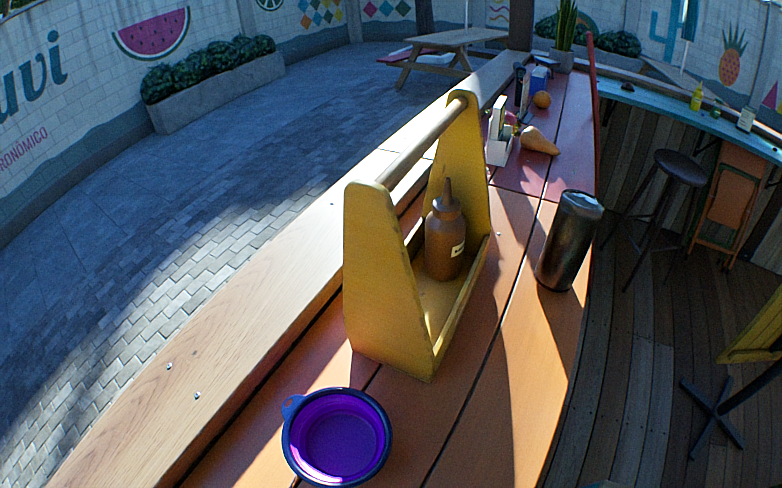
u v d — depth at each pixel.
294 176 2.710
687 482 0.721
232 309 0.471
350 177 0.722
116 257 2.118
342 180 0.716
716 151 1.318
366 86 4.492
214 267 1.965
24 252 2.323
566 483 0.910
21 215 2.666
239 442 0.359
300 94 4.517
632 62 4.478
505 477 0.307
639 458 0.893
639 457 0.896
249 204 2.463
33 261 2.189
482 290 0.527
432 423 0.374
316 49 6.879
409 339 0.358
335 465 0.337
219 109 4.561
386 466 0.336
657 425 0.973
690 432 0.890
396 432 0.369
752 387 0.676
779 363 0.558
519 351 0.437
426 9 5.055
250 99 4.697
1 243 2.416
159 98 3.822
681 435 0.895
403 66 3.941
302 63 6.346
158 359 0.402
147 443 0.302
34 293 1.839
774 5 1.955
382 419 0.342
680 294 1.458
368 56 6.193
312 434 0.369
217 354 0.411
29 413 1.050
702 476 0.706
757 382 0.655
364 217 0.263
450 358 0.443
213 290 1.819
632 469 0.868
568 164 0.804
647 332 1.335
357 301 0.357
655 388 1.106
